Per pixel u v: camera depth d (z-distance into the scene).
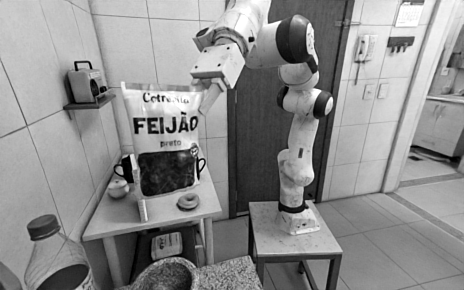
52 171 0.734
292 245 1.044
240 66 0.444
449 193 2.476
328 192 2.282
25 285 0.589
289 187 1.073
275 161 1.981
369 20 1.758
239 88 1.668
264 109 1.781
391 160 2.316
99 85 1.000
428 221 2.058
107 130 1.325
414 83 2.046
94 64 1.232
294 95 0.860
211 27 0.466
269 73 1.690
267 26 0.518
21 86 0.638
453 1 1.860
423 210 2.199
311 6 1.606
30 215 0.619
